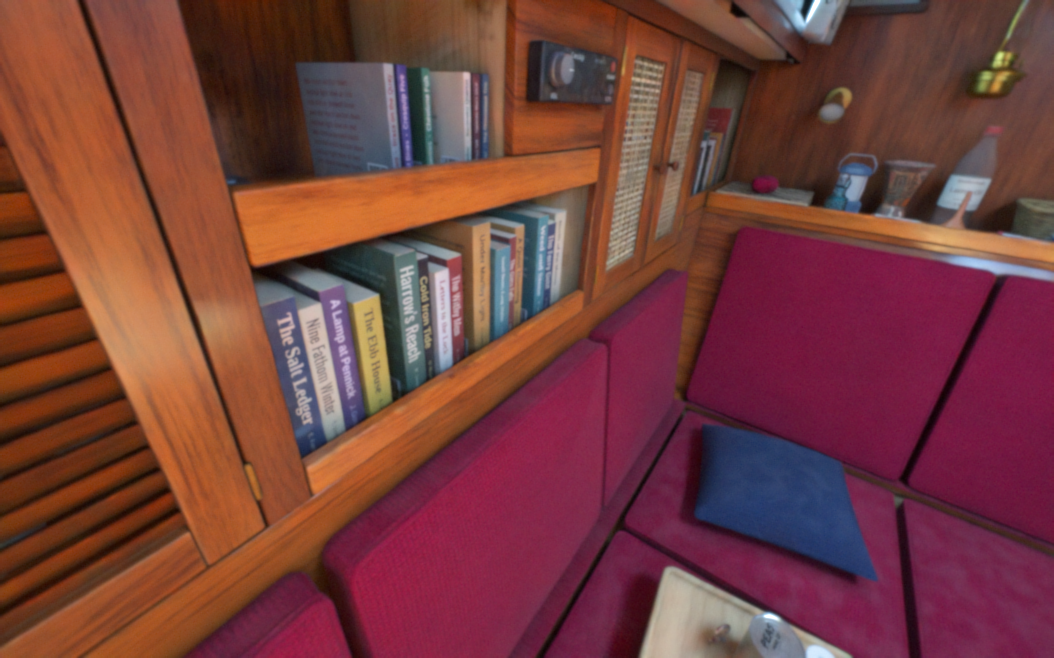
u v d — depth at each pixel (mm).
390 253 443
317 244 333
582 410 758
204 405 302
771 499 942
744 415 1318
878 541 989
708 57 965
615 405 921
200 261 274
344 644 417
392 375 528
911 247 1110
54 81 203
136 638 312
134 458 279
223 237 281
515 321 687
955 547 980
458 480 515
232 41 476
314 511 415
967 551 970
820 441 1215
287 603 382
